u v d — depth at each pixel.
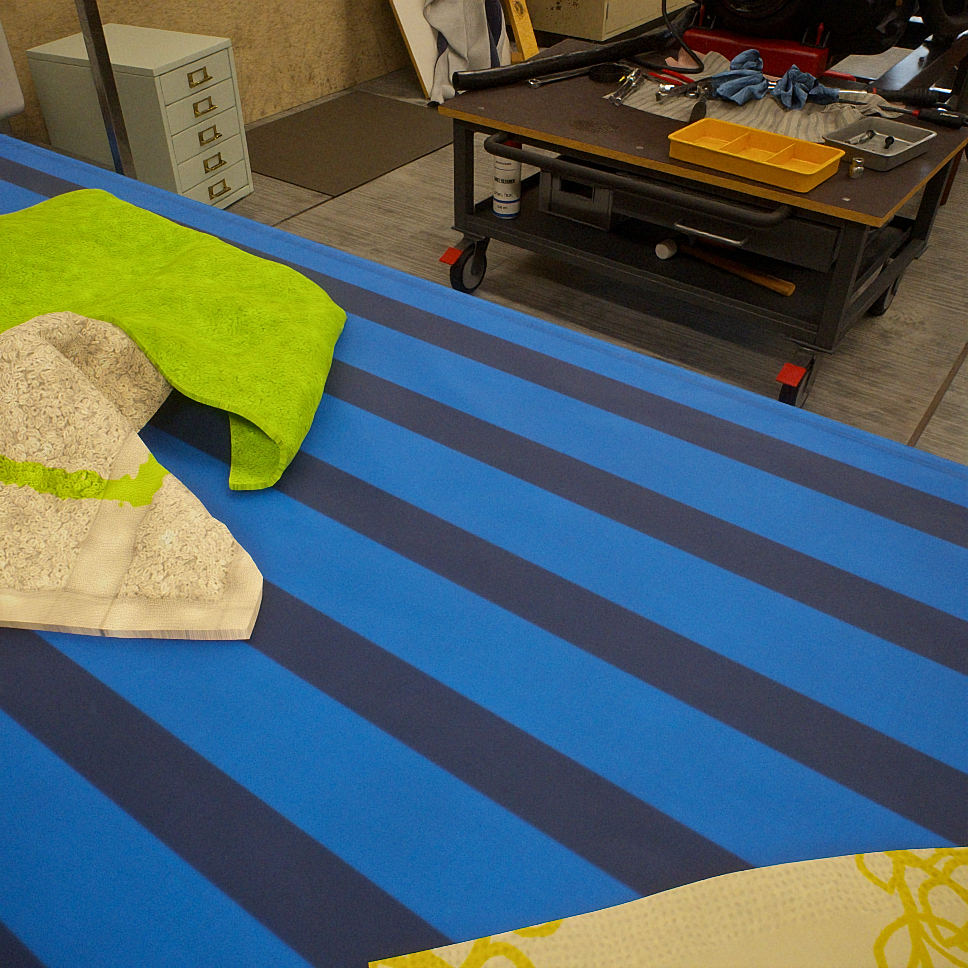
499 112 2.021
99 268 0.400
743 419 0.341
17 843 0.210
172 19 2.914
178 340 0.328
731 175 1.740
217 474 0.314
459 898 0.201
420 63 3.502
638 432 0.334
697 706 0.241
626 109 2.041
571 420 0.340
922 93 2.039
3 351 0.280
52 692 0.243
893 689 0.245
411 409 0.345
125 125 2.448
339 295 0.414
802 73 2.017
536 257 2.482
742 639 0.258
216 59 2.516
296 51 3.369
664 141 1.883
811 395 1.972
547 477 0.314
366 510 0.300
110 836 0.211
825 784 0.223
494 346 0.381
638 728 0.235
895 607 0.268
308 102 3.505
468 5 3.593
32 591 0.263
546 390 0.355
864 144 1.863
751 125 1.959
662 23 4.450
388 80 3.730
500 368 0.368
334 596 0.270
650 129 1.939
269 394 0.321
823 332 1.795
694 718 0.238
